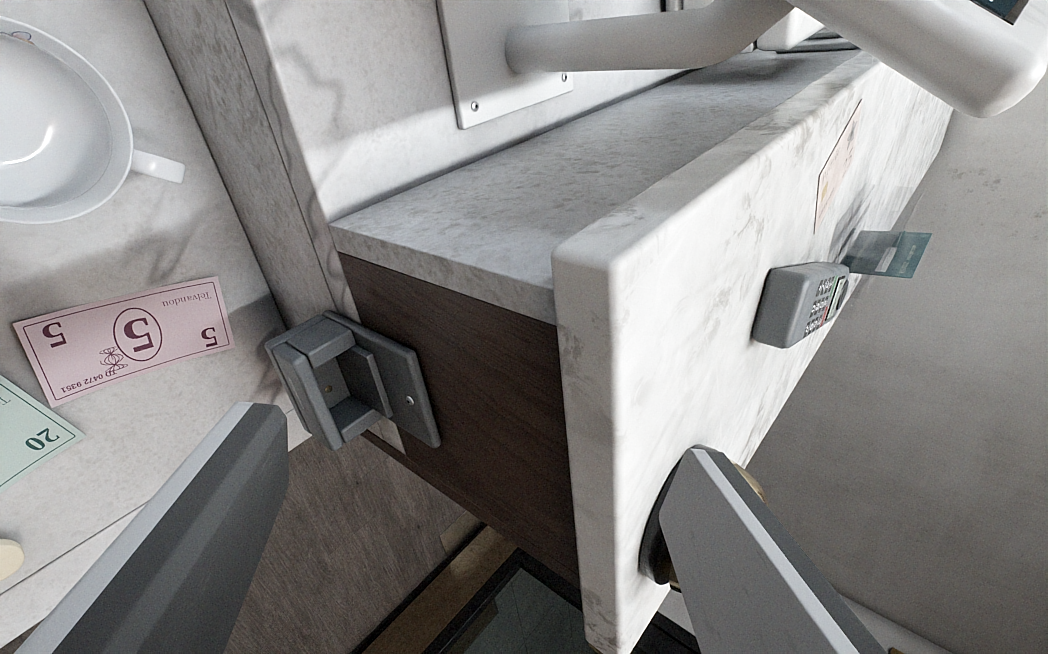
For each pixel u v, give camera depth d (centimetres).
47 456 35.0
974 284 108.4
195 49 30.7
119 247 34.7
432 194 32.4
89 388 35.6
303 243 34.2
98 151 30.7
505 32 35.4
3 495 34.0
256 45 25.9
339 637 174.6
